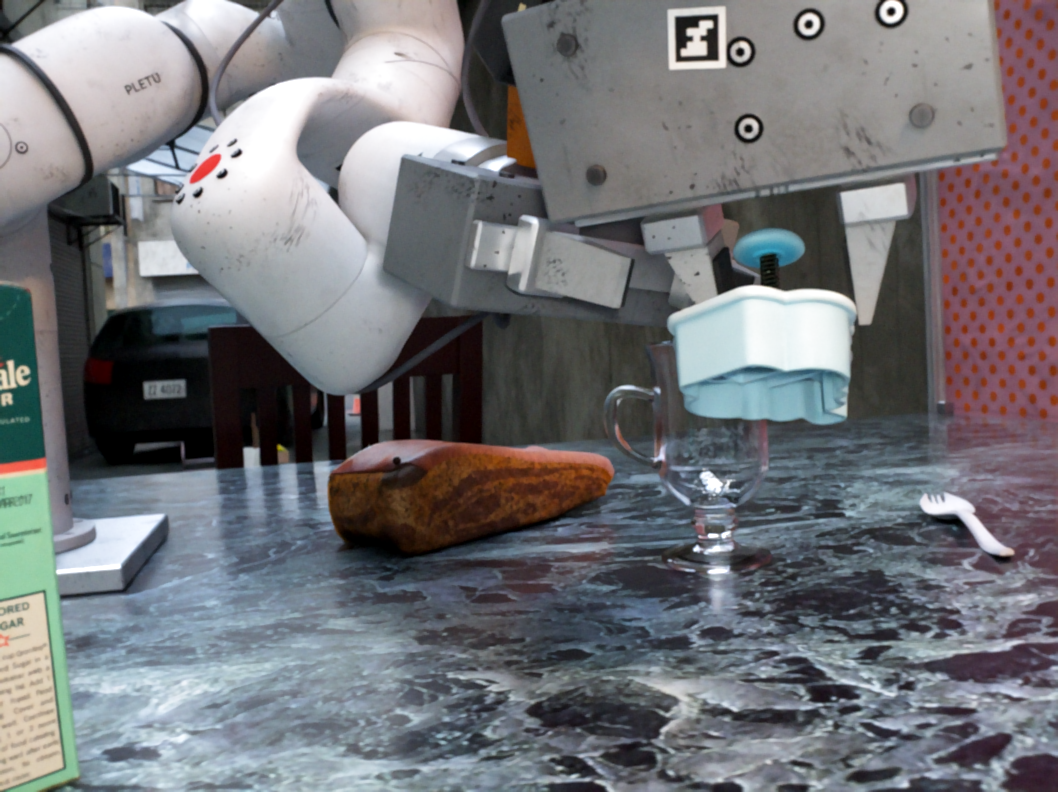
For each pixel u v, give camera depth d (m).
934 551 0.583
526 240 0.334
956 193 1.392
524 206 0.345
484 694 0.389
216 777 0.322
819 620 0.461
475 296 0.347
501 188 0.338
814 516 0.715
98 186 9.460
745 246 0.306
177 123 0.637
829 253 2.088
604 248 0.323
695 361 0.283
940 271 1.438
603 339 3.729
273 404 1.371
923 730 0.327
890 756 0.309
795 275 2.241
